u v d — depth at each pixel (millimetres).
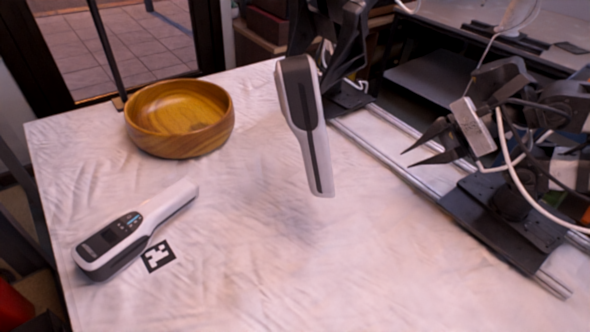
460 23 1908
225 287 505
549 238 576
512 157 556
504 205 596
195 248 552
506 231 593
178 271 519
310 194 663
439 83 2368
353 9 349
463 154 511
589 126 450
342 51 390
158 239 560
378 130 850
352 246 577
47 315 649
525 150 480
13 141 1578
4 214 669
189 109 839
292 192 664
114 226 508
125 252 494
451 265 562
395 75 2416
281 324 469
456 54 2803
